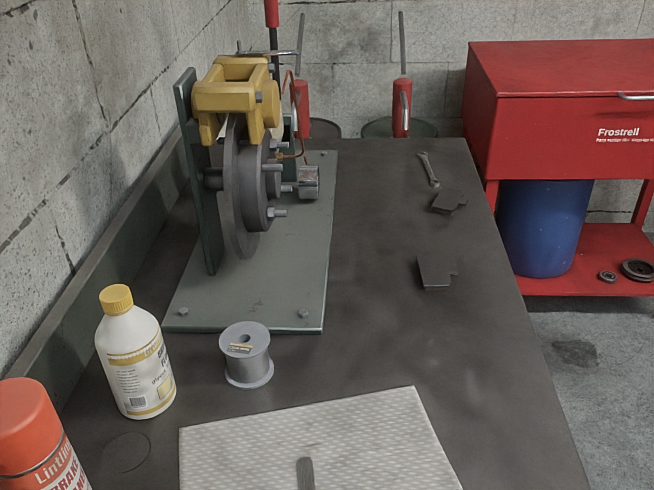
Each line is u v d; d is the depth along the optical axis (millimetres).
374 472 625
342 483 616
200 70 1480
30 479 473
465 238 1002
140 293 903
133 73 1046
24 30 710
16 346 695
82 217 859
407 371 749
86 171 871
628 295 1975
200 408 709
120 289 630
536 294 1995
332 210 1076
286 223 1040
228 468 635
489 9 2044
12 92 686
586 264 2111
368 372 750
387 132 2050
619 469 1582
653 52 1809
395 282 905
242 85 702
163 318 836
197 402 717
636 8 2016
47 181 763
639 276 1995
